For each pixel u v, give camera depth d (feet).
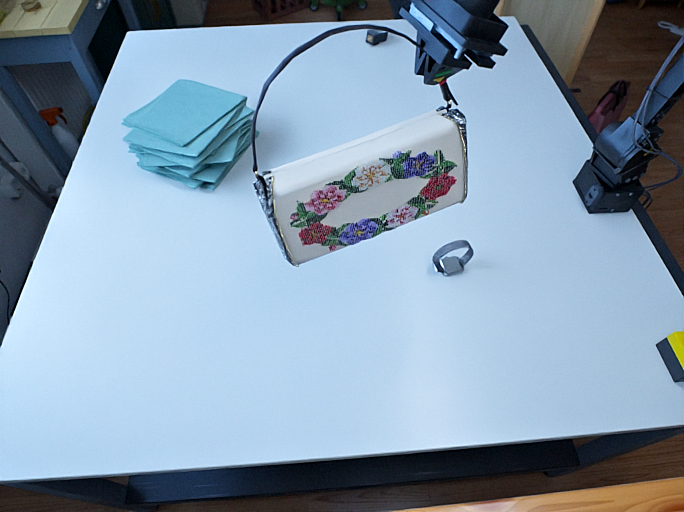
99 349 2.389
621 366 2.334
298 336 2.437
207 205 2.995
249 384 2.280
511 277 2.661
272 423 2.167
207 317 2.504
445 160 1.682
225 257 2.745
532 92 3.747
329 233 1.748
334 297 2.581
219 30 4.337
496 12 4.964
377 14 9.232
